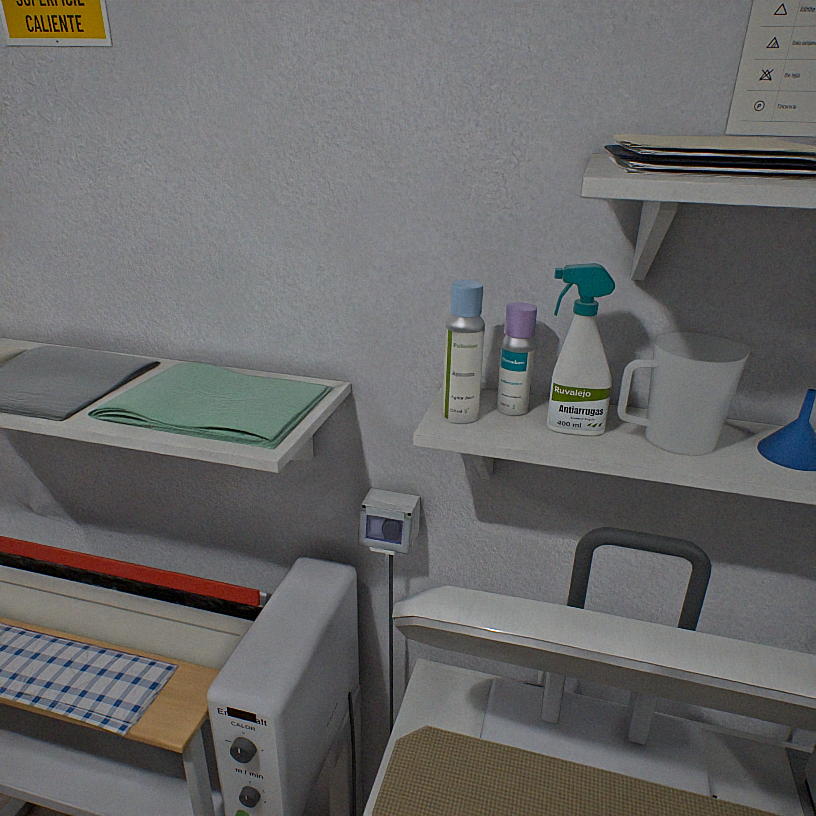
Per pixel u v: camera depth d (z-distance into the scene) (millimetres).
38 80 1105
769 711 825
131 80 1062
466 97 941
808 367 969
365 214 1051
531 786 981
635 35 857
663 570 1175
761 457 920
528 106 925
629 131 904
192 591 1256
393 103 970
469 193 995
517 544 1235
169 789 1215
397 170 1009
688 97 870
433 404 1058
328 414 1095
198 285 1187
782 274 927
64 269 1250
